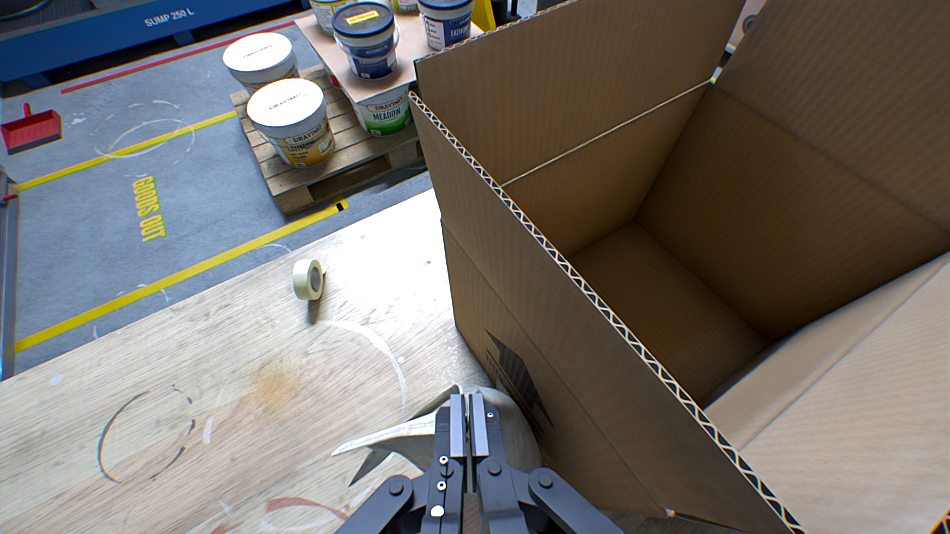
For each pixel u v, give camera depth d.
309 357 0.496
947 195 0.290
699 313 0.510
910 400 0.155
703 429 0.118
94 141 2.023
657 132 0.415
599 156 0.382
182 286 1.564
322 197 1.763
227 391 0.476
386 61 1.539
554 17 0.241
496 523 0.122
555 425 0.311
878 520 0.113
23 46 2.089
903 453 0.131
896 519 0.109
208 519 0.407
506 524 0.122
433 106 0.236
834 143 0.333
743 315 0.503
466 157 0.178
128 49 2.464
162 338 0.513
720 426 0.288
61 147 2.004
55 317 1.505
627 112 0.352
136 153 1.970
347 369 0.487
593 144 0.359
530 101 0.278
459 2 1.509
